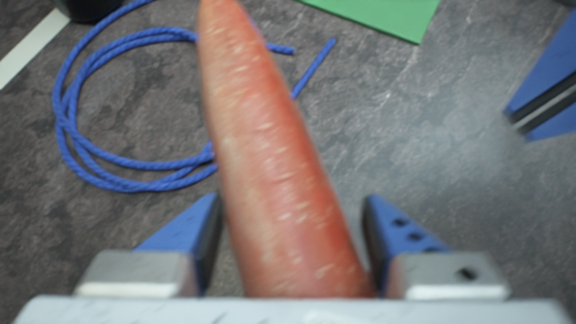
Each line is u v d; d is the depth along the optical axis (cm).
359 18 33.2
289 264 9.5
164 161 31.0
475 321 5.9
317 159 11.3
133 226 29.5
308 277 9.4
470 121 29.9
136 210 29.9
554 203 27.5
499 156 28.9
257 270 9.9
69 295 28.3
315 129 30.8
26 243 29.8
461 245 27.1
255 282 10.0
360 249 27.6
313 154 11.2
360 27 33.4
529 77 8.0
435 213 28.0
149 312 6.0
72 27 36.1
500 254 26.7
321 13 34.2
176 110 32.4
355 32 33.3
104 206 30.3
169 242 8.8
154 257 7.8
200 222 9.6
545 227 27.0
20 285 28.8
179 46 34.4
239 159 10.5
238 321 5.9
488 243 27.0
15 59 35.5
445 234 27.4
